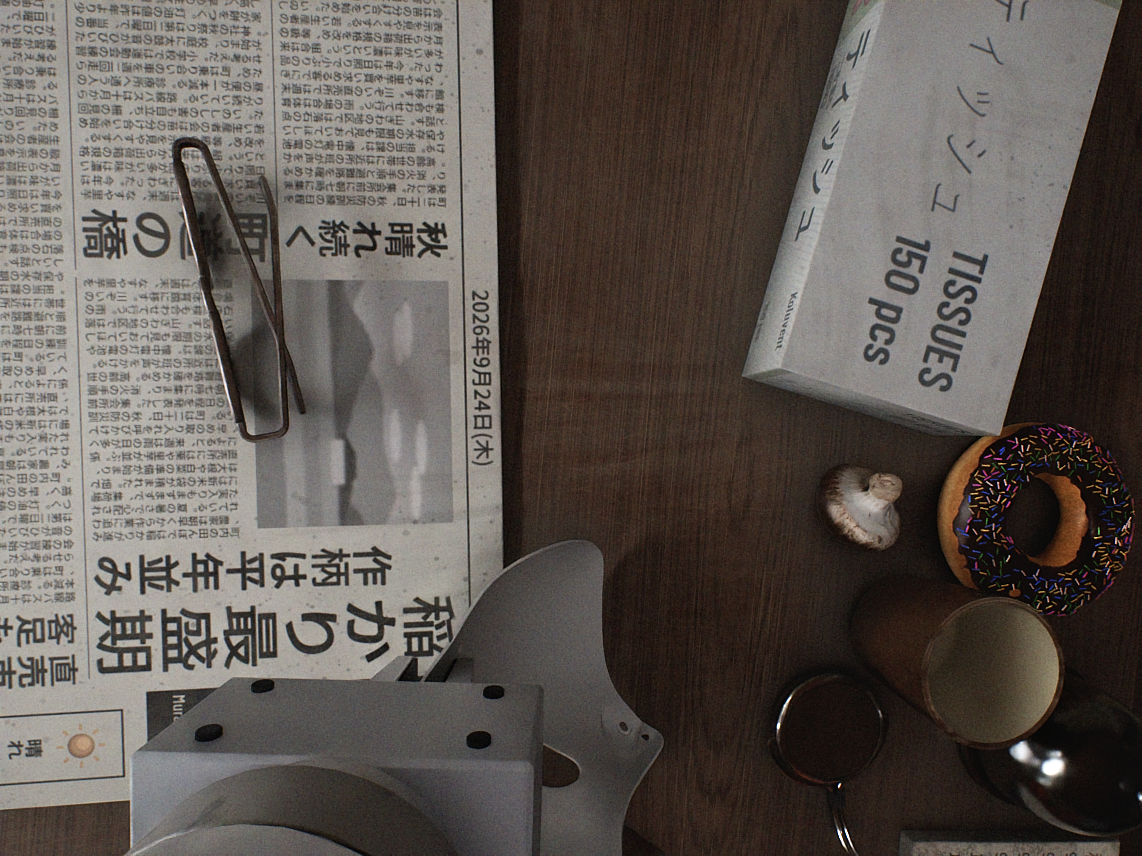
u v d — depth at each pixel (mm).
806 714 353
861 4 339
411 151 331
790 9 357
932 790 376
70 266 314
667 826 359
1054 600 347
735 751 362
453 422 336
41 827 324
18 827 322
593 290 348
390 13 328
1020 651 318
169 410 320
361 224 329
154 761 157
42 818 324
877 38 311
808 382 323
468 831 157
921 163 314
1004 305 321
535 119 343
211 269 321
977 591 306
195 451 322
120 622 320
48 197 312
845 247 311
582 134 346
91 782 320
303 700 187
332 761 155
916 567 372
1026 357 377
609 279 349
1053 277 378
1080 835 381
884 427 368
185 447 322
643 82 349
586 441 350
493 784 157
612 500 352
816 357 311
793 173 359
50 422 315
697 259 354
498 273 343
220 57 320
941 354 318
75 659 318
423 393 334
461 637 274
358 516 331
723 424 358
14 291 312
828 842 370
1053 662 300
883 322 314
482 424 337
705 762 361
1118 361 384
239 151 321
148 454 320
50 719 317
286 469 327
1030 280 322
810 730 353
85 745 319
